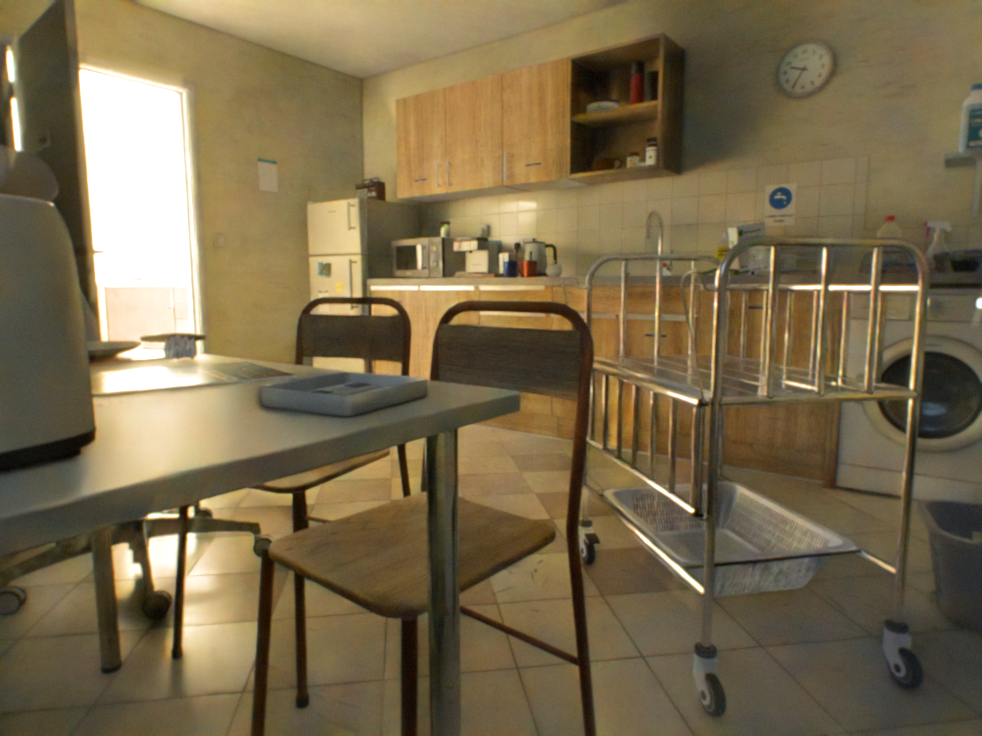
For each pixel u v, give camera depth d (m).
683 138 3.506
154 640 1.566
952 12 2.758
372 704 1.324
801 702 1.326
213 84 4.002
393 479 2.861
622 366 1.714
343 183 4.879
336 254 4.406
